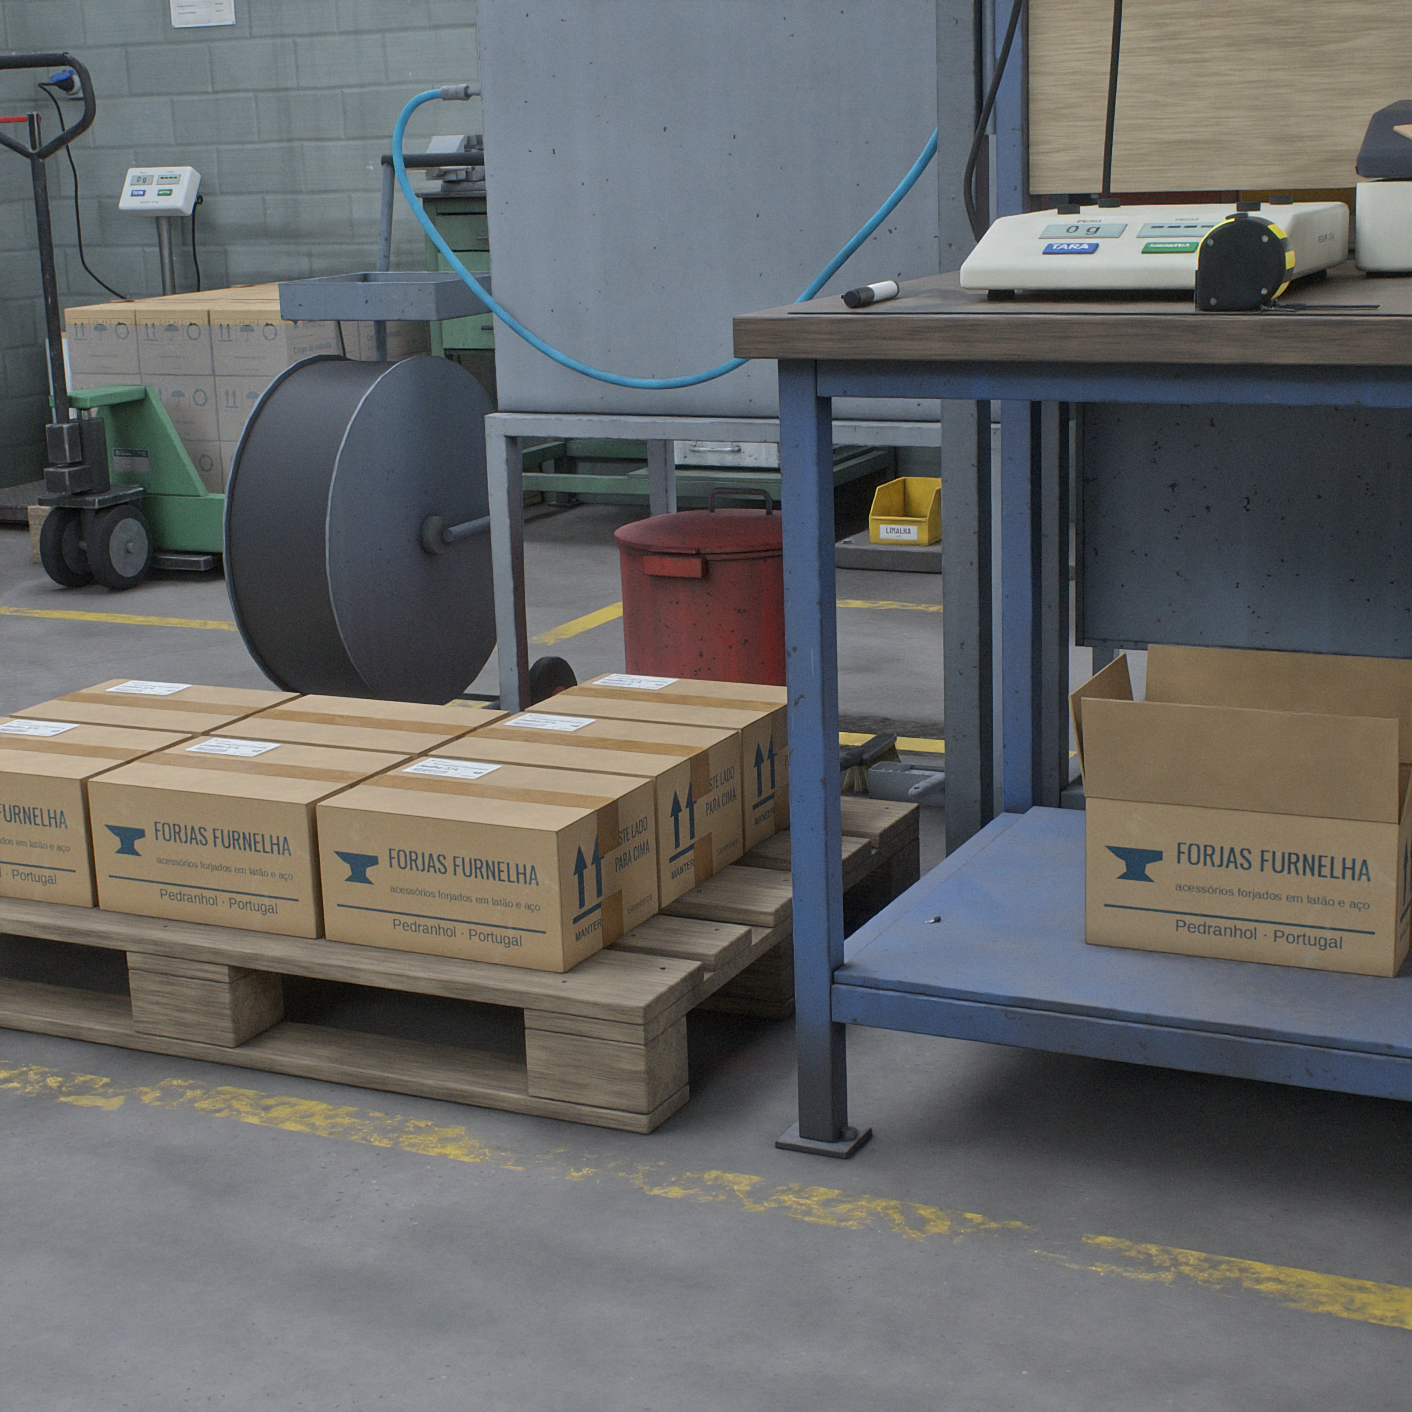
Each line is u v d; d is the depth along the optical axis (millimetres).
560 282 3481
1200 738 2367
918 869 3200
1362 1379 1994
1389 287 2320
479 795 2700
